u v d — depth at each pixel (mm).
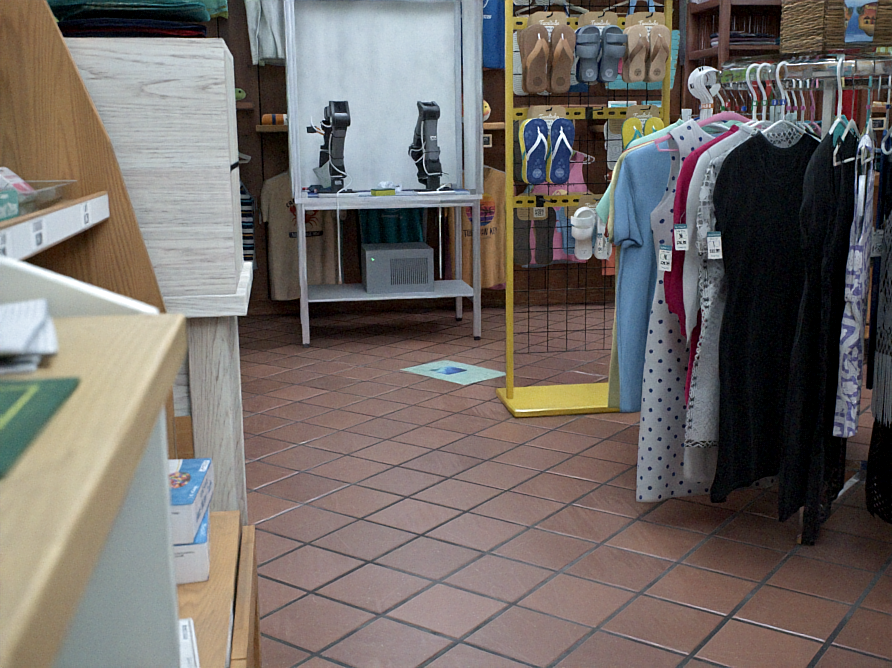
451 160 5563
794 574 2394
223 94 1456
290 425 3676
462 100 5734
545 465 3198
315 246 5704
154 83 1439
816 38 2602
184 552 1284
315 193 5267
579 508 2829
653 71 3613
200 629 1172
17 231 921
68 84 1382
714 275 2397
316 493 2974
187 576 1290
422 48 5433
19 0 1354
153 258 1482
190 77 1445
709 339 2434
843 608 2222
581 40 3515
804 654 2029
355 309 6028
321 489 3007
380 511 2826
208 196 1478
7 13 1355
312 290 5310
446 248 5921
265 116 5484
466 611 2228
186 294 1498
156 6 1490
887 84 3098
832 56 2605
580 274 6219
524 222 3870
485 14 5630
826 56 2602
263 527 2721
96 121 1396
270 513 2822
